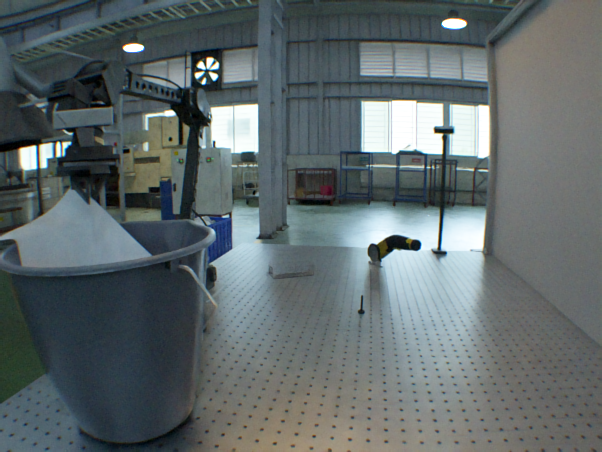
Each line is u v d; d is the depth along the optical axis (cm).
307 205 1001.1
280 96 581.3
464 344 71.5
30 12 654.4
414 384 59.0
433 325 82.3
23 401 47.6
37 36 577.6
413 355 68.6
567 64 75.3
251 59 1141.4
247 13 1072.7
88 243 54.6
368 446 44.5
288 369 64.9
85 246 54.5
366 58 1067.8
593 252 69.0
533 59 94.9
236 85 1157.4
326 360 68.0
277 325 83.7
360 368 64.8
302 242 532.3
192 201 96.5
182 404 46.2
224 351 71.1
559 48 78.1
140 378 39.2
